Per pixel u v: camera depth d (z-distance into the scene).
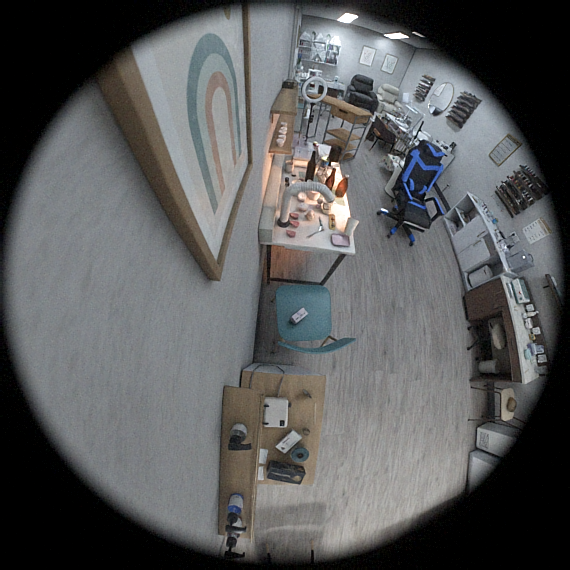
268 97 0.546
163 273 0.173
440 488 0.937
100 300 0.087
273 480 0.571
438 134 2.412
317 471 1.138
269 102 0.596
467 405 1.351
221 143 0.228
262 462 0.610
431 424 1.296
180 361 0.218
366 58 2.657
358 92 3.416
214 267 0.285
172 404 0.181
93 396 0.069
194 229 0.193
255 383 0.771
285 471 0.547
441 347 1.656
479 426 1.196
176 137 0.120
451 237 2.262
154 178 0.114
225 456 0.377
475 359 1.594
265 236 1.039
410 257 2.083
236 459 0.376
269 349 1.584
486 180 1.616
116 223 0.095
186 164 0.154
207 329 0.334
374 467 1.137
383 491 1.004
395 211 2.383
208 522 0.205
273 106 0.686
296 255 1.943
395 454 1.185
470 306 1.730
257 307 1.520
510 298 1.140
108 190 0.079
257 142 0.554
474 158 1.736
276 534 0.800
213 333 0.374
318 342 1.634
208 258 0.253
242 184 0.402
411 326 1.739
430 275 2.015
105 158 0.067
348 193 2.399
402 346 1.651
